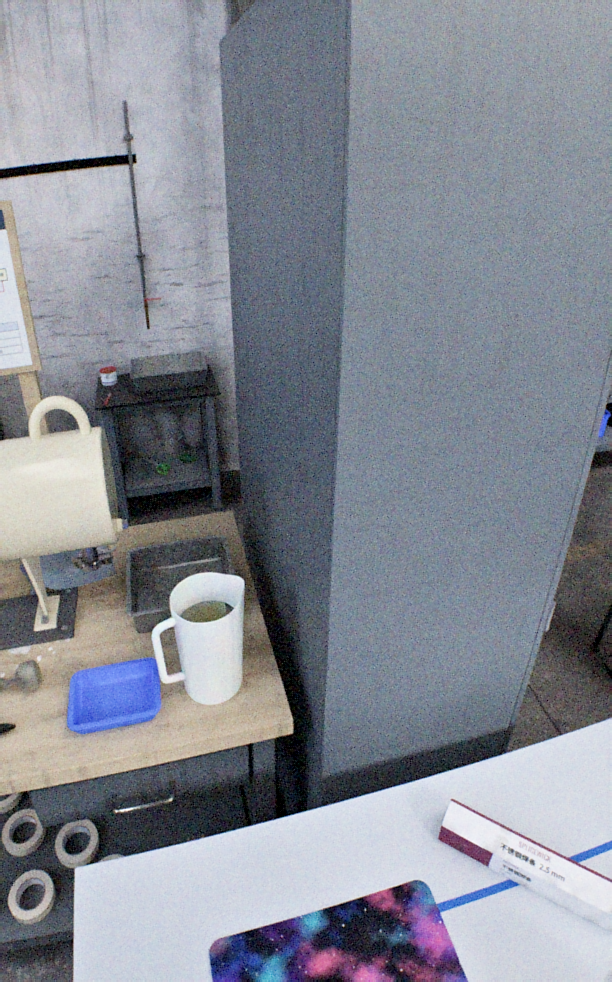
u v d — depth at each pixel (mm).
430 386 724
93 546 1141
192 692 1076
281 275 911
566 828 929
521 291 686
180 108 2536
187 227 2813
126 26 2313
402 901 852
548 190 628
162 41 2377
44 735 1032
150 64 2414
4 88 2319
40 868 1446
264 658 1169
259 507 1434
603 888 804
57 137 2476
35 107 2391
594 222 659
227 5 2356
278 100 787
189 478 3093
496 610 967
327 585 870
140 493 3037
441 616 942
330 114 596
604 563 2695
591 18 535
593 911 792
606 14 533
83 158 2548
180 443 3384
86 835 1521
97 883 889
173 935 826
